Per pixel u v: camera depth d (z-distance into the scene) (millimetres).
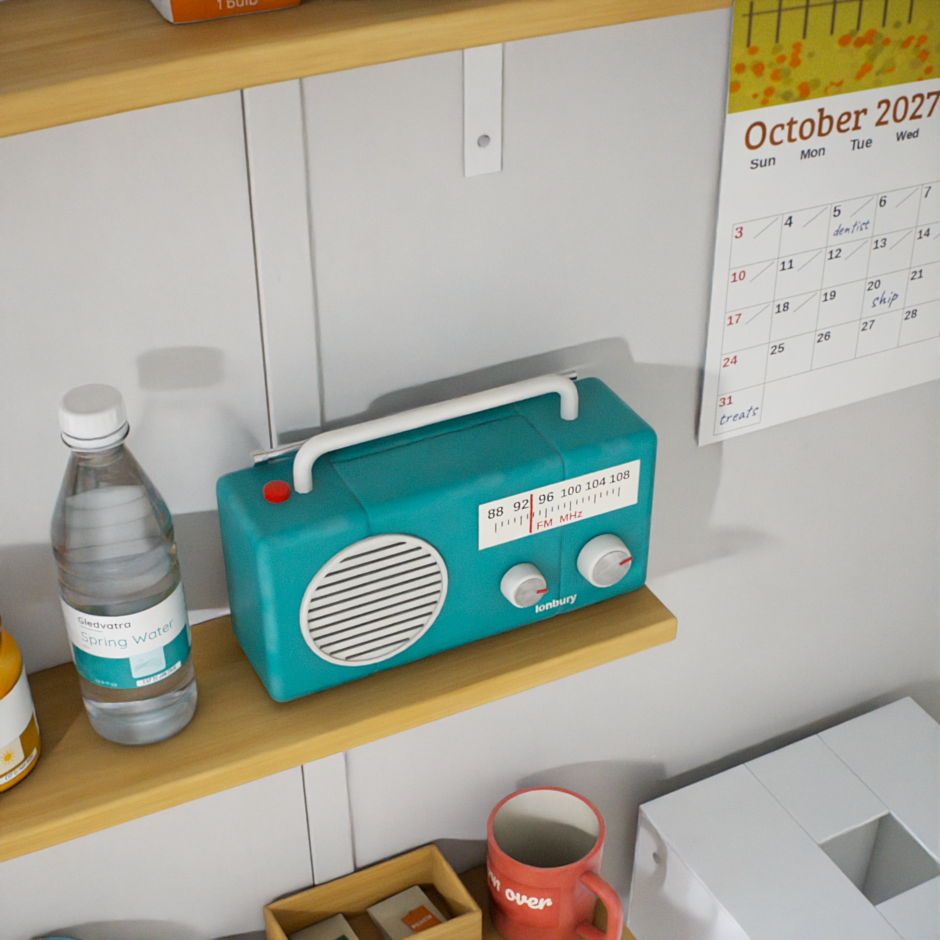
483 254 903
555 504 900
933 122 987
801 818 1198
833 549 1193
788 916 1124
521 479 879
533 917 1125
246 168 808
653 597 979
